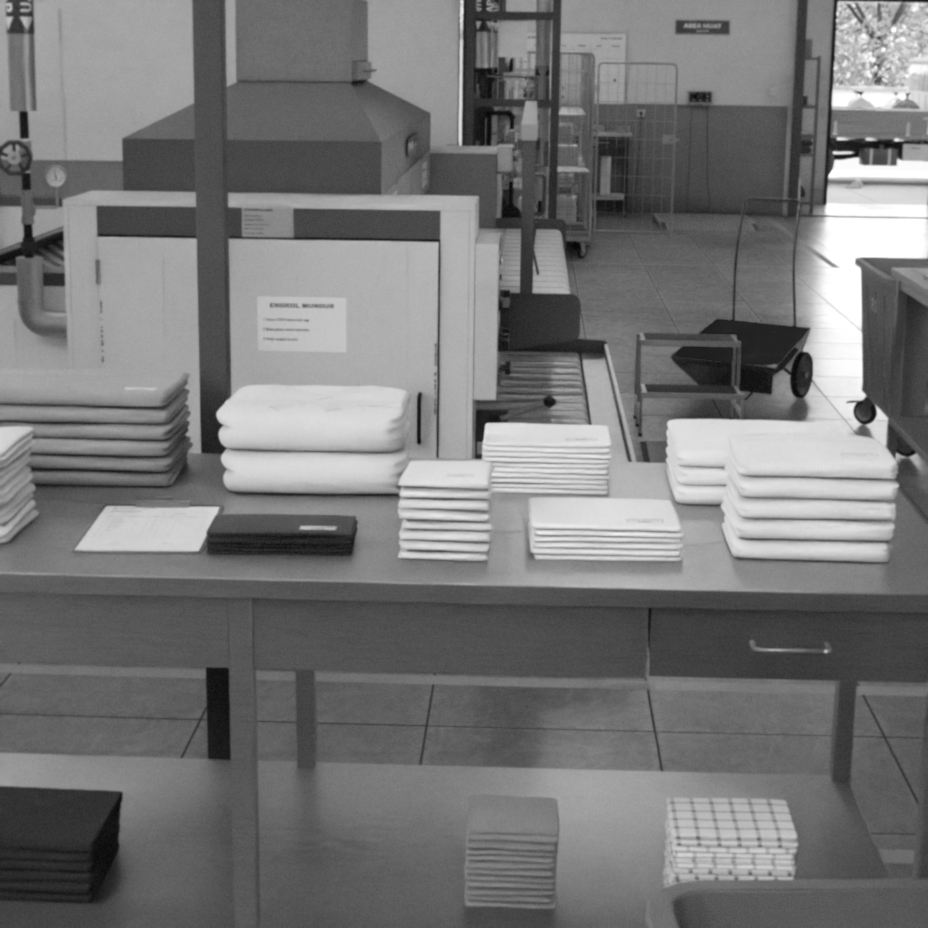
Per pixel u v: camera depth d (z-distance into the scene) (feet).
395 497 11.151
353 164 17.874
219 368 12.275
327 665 9.608
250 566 9.625
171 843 11.374
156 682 16.344
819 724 15.518
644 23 63.541
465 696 16.098
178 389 11.606
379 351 17.062
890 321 25.498
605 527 9.749
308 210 16.850
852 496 9.744
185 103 27.906
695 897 6.649
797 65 63.421
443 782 12.388
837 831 11.670
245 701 9.638
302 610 9.543
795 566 9.754
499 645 9.543
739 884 6.714
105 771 12.493
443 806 11.993
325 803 12.016
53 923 10.303
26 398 11.158
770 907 6.673
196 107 11.879
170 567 9.587
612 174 64.792
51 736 15.025
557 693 16.202
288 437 11.005
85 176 28.225
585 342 26.737
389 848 11.349
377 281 16.911
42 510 10.728
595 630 9.503
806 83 68.883
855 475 9.732
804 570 9.680
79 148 28.130
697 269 48.300
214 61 11.806
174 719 15.454
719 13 63.358
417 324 16.989
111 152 28.124
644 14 63.471
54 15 27.677
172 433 11.351
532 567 9.675
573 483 11.268
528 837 10.467
